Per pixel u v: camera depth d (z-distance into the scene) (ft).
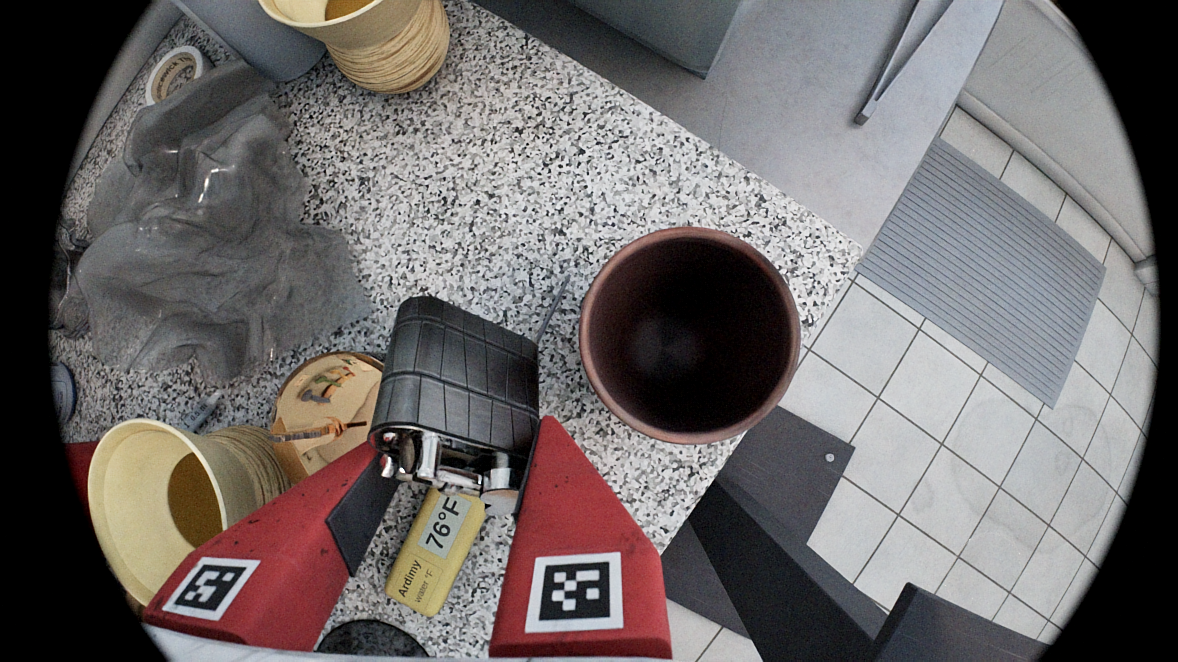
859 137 1.071
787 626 1.460
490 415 0.533
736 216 0.920
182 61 0.964
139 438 0.632
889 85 1.044
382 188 0.938
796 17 1.109
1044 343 3.580
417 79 0.887
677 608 3.425
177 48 0.942
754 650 3.377
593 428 0.880
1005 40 3.048
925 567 3.417
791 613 1.482
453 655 0.837
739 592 1.896
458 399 0.514
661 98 1.088
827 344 3.623
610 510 0.373
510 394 0.571
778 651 1.424
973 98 3.670
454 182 0.937
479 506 0.815
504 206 0.929
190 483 0.780
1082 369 3.558
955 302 3.631
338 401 0.663
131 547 0.620
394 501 0.870
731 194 0.925
